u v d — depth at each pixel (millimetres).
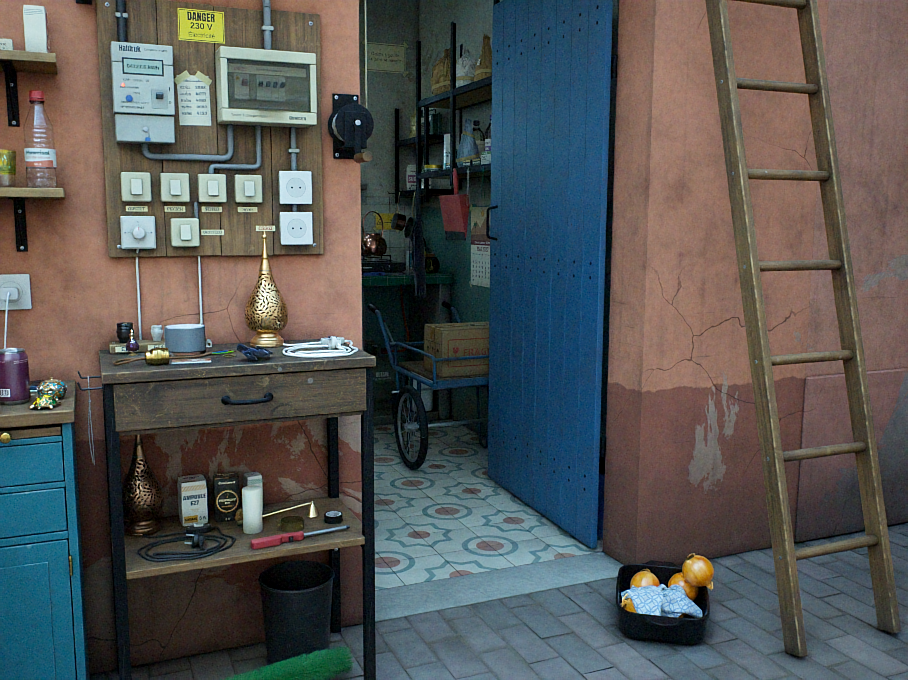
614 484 2962
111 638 2228
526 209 3398
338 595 2433
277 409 1966
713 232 2815
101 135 2064
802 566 2930
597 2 2834
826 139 2557
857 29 2942
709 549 2987
